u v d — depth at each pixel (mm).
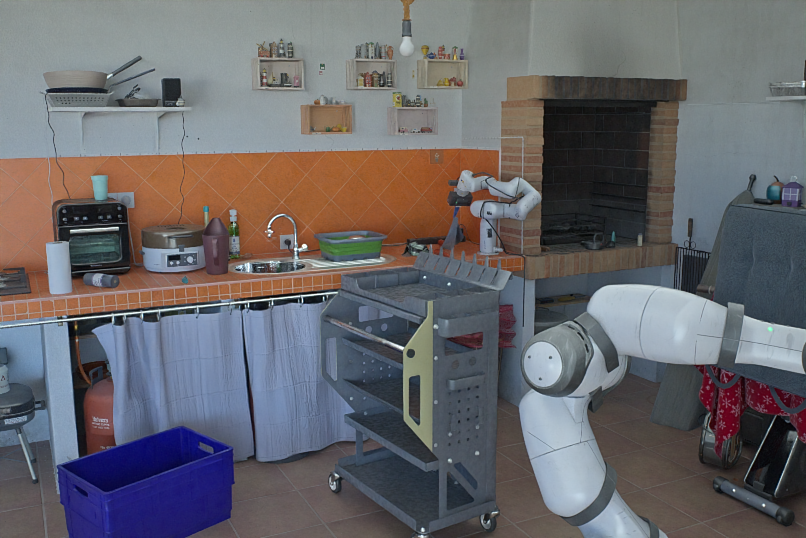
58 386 3645
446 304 3049
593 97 4629
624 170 5317
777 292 3270
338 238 4670
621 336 1184
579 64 4627
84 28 4118
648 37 4851
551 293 5699
